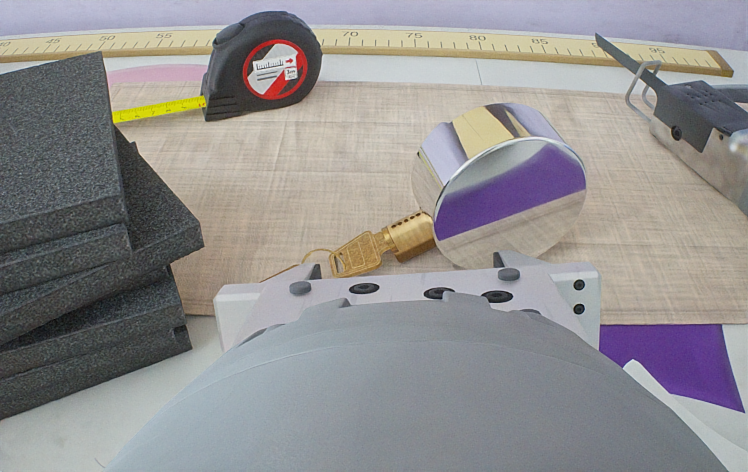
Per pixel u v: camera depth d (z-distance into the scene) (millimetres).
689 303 289
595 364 77
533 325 88
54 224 204
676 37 535
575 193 284
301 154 377
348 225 330
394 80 449
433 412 55
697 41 536
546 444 51
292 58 394
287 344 80
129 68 467
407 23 542
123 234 213
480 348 72
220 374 79
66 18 540
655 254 315
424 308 88
